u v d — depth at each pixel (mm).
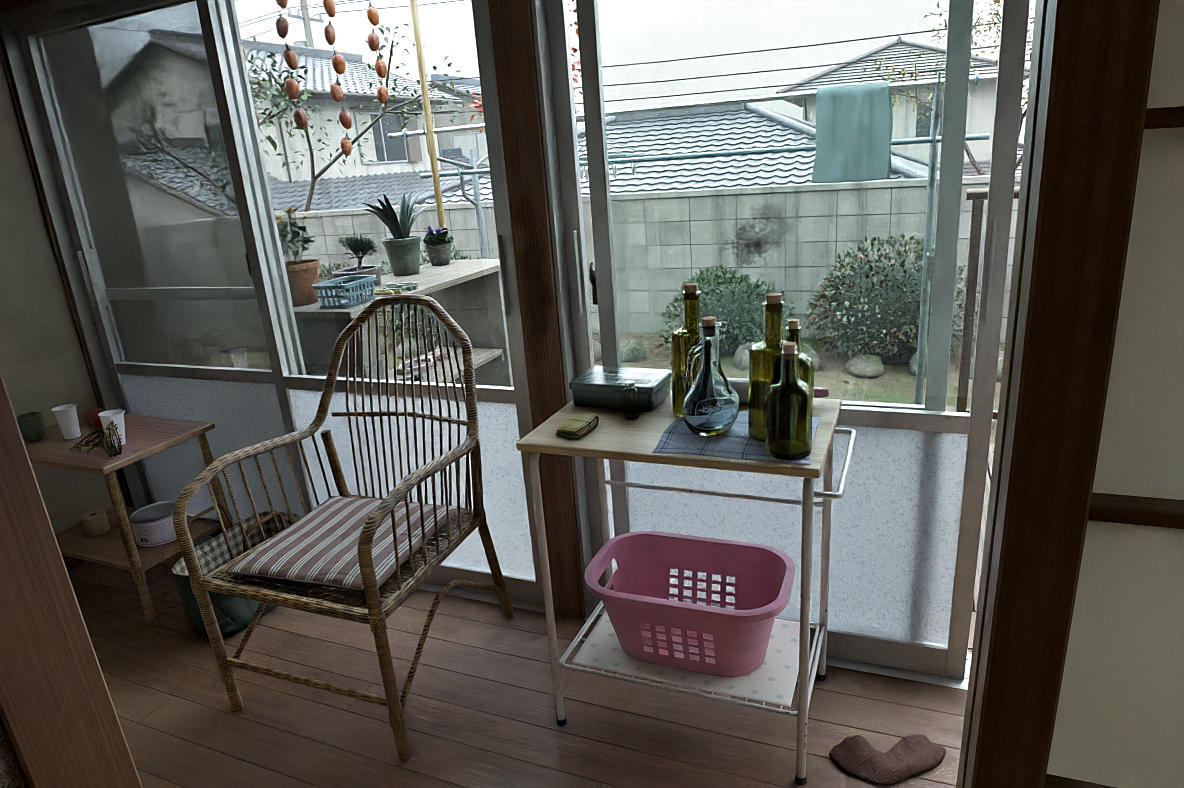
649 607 1512
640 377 1635
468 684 1852
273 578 1664
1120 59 243
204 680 1934
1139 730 338
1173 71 260
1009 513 304
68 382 2542
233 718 1788
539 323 1832
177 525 1649
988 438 1531
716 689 1537
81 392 2586
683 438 1422
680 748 1601
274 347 2239
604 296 1766
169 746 1709
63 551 2315
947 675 1733
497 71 1668
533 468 1491
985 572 360
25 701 736
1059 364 280
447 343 1900
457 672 1901
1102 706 342
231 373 2402
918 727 1603
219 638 1753
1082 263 266
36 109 2368
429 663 1942
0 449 704
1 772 728
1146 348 290
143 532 2293
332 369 2024
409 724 1730
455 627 2087
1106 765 350
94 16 2154
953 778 1466
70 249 2498
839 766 1512
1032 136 291
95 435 2296
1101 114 250
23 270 2387
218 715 1801
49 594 753
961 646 1697
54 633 760
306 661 1984
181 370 2494
